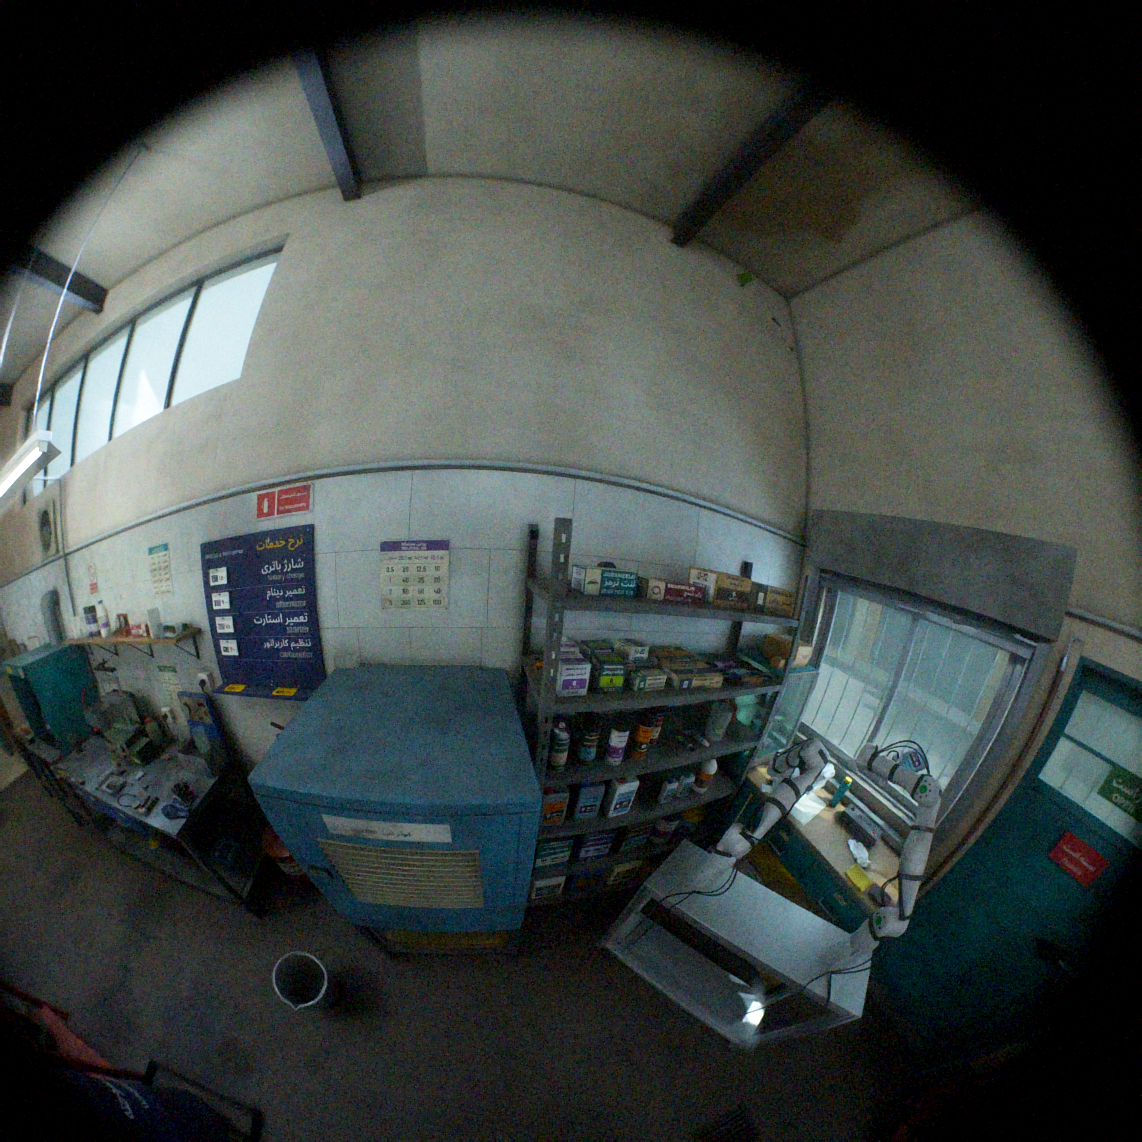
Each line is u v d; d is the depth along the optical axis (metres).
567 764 1.066
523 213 0.462
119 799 0.494
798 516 1.272
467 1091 0.351
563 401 0.940
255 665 1.041
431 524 1.029
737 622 1.390
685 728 1.301
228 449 0.708
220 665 0.996
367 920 0.730
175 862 0.753
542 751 0.926
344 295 0.556
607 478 1.052
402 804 0.536
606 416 0.982
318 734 0.675
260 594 0.952
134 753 0.696
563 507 1.086
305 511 0.902
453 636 1.187
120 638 0.661
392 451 0.911
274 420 0.731
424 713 0.848
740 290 0.690
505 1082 0.410
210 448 0.672
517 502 1.054
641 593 0.934
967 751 0.364
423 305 0.668
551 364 0.869
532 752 1.123
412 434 0.901
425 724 0.797
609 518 1.127
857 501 0.898
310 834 0.538
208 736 1.016
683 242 0.533
